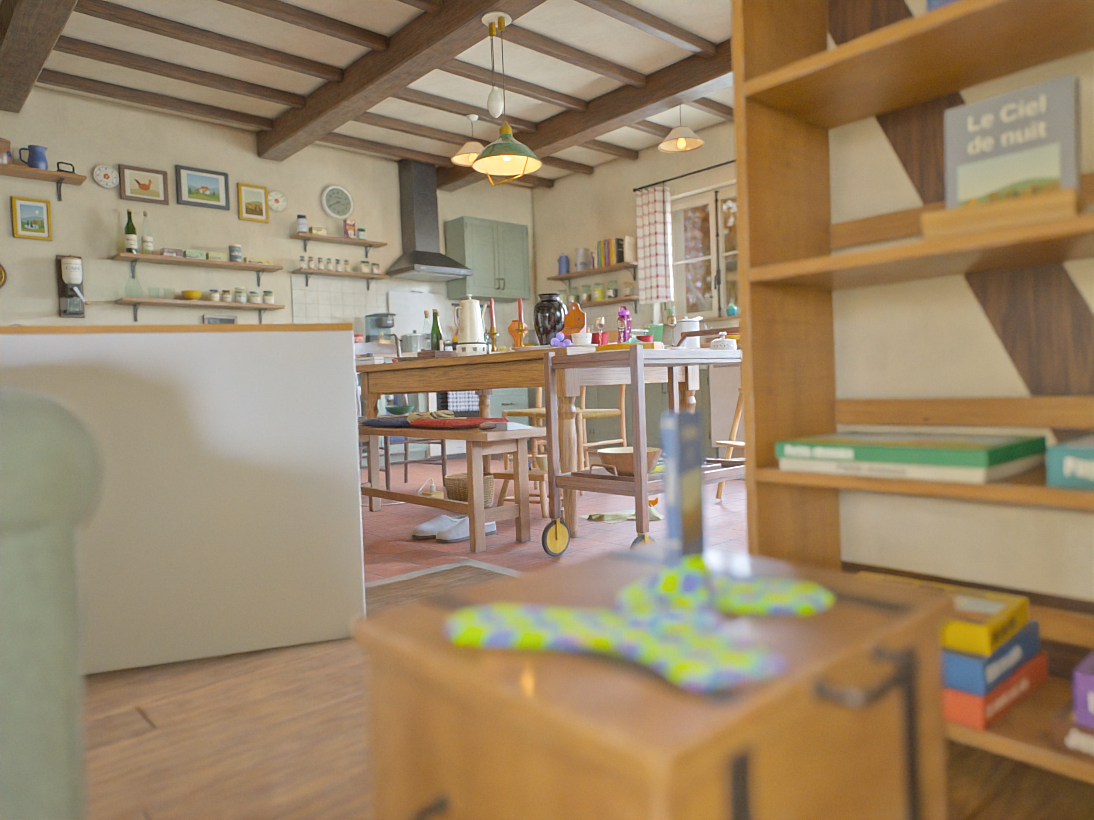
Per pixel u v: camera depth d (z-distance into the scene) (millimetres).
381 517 3603
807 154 1446
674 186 6405
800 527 1418
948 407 1349
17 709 630
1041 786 1111
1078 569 1240
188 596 1758
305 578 1834
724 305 6222
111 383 1706
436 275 6561
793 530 1401
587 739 468
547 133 5788
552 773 513
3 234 4816
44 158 4848
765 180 1347
